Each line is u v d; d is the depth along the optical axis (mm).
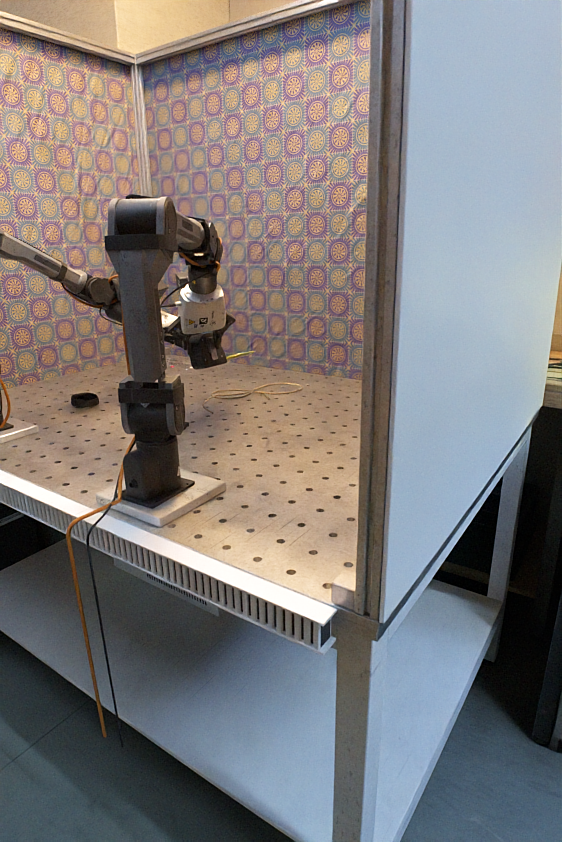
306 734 1050
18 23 1367
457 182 518
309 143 1451
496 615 1379
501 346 799
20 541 1972
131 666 1233
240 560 676
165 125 1718
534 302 974
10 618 1399
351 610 578
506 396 894
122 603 1458
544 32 728
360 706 622
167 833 1084
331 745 1024
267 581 637
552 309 1177
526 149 738
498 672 1492
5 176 1439
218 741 1038
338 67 1346
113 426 1198
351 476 915
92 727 1341
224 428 1170
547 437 1996
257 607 622
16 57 1402
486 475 864
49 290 1609
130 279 716
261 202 1591
